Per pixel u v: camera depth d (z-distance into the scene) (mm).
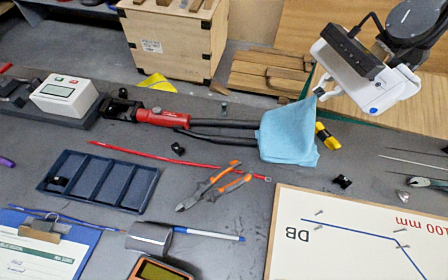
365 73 368
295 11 1985
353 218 530
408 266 480
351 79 443
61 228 514
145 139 654
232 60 2222
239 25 2270
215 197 548
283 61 2038
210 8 1538
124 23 1632
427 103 840
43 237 500
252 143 618
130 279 432
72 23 2498
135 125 679
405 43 377
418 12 337
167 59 1832
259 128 677
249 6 2096
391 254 491
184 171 603
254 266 487
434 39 660
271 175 602
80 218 533
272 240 501
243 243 511
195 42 1643
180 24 1547
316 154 625
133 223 479
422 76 919
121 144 643
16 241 499
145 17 1557
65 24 2484
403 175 611
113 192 564
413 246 501
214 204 557
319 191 564
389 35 366
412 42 373
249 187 583
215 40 1772
